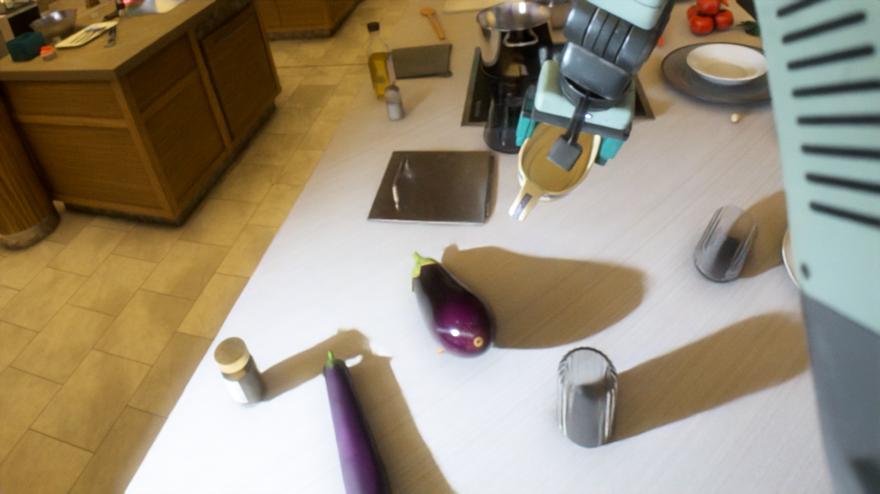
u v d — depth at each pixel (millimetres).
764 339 530
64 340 1705
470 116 1153
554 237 769
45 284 2000
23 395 1499
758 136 872
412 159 1034
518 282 701
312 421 550
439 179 957
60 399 1474
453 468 476
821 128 102
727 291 601
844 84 94
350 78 3524
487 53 1306
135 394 1471
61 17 2622
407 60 1479
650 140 941
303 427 544
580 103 446
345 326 681
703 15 1301
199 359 1581
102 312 1823
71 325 1771
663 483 426
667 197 790
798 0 109
